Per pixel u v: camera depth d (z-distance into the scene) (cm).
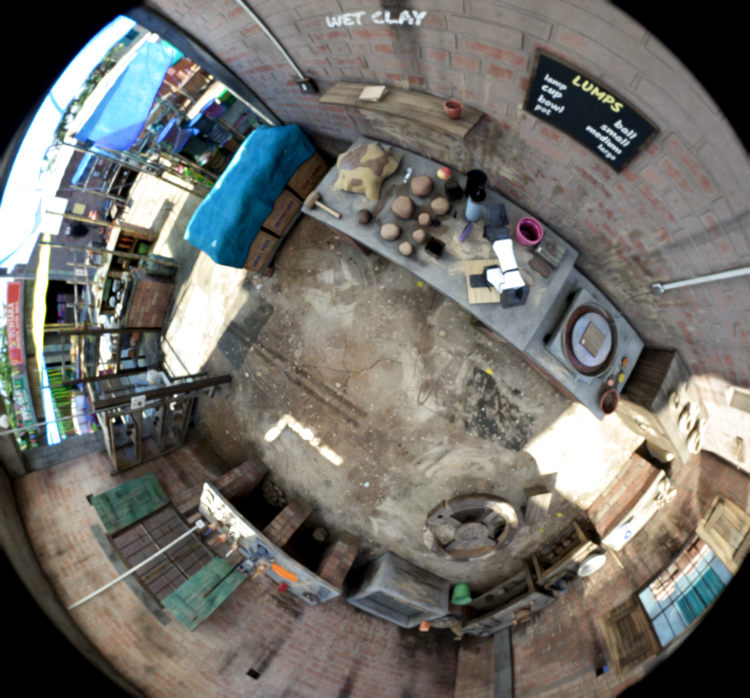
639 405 95.9
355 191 125.5
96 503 91.3
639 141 21.5
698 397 61.4
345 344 220.5
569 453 172.8
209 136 184.6
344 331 219.9
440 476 206.5
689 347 58.0
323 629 141.5
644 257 59.2
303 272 226.7
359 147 115.1
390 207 125.0
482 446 195.3
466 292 118.8
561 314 119.1
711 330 35.7
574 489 170.8
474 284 115.2
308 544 246.6
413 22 26.7
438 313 198.1
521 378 183.6
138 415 162.2
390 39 38.4
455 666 116.8
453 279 120.0
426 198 119.4
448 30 26.4
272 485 259.2
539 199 90.9
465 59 37.4
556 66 20.4
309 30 37.0
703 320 39.4
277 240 211.7
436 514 164.6
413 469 212.7
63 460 87.5
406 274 202.3
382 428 217.3
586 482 166.8
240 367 255.5
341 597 193.1
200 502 188.6
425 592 182.9
